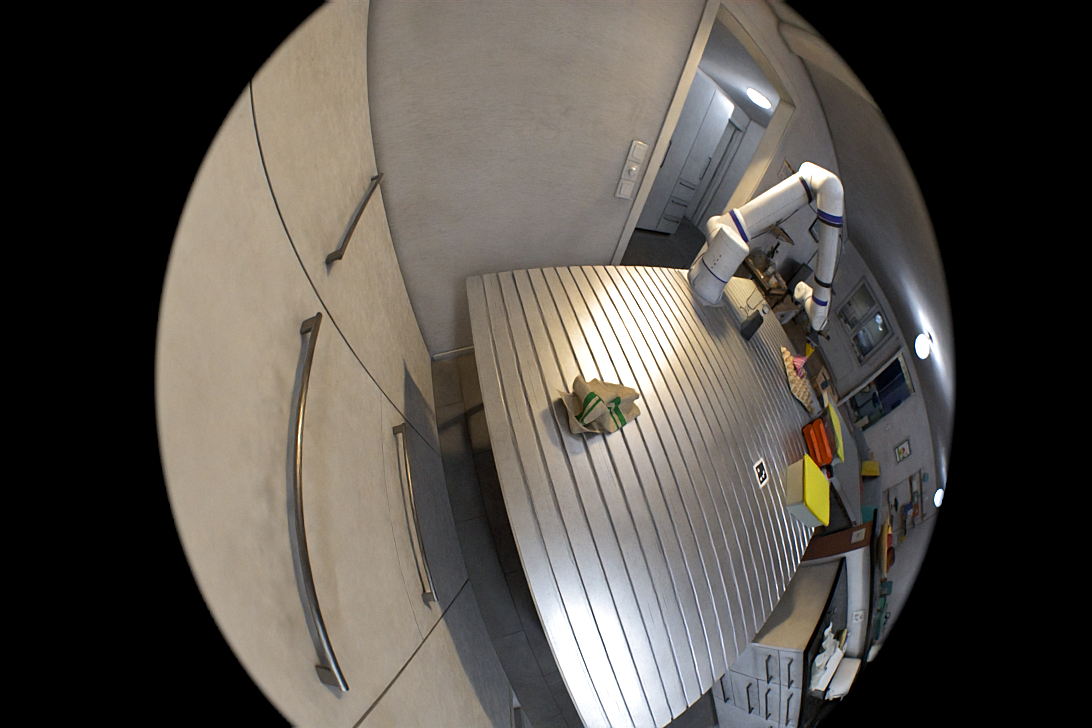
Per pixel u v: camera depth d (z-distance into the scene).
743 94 1.140
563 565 0.404
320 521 0.178
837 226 0.356
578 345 0.649
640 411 0.585
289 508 0.129
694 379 0.688
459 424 1.293
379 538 0.318
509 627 0.858
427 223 0.753
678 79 0.468
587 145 0.709
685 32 0.272
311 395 0.223
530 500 0.463
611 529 0.463
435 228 0.787
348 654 0.104
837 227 0.358
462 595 0.671
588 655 0.316
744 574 0.428
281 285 0.155
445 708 0.192
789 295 2.550
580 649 0.321
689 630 0.349
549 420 0.538
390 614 0.239
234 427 0.072
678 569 0.424
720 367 0.749
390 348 0.630
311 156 0.152
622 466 0.521
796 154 0.692
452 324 1.253
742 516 0.505
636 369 0.654
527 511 0.441
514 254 1.051
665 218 2.686
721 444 0.600
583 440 0.545
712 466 0.570
